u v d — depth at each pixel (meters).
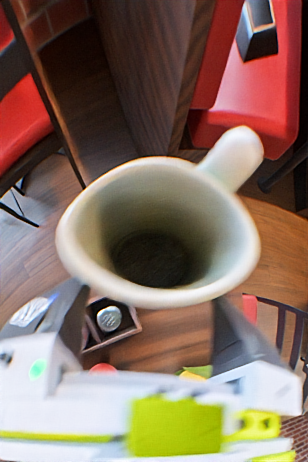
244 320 0.068
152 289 0.118
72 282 0.054
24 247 0.295
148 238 0.077
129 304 0.217
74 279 0.056
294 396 0.060
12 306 0.625
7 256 0.276
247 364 0.059
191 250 0.075
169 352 0.345
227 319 0.068
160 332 0.307
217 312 0.077
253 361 0.055
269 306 0.768
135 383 0.061
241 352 0.062
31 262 0.432
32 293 0.616
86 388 0.052
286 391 0.058
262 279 0.613
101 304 0.245
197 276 0.071
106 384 0.058
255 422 0.064
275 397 0.056
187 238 0.063
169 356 0.352
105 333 0.291
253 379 0.056
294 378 0.060
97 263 0.052
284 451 0.059
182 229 0.053
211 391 0.067
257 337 0.064
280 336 0.425
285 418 1.842
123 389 0.054
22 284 0.535
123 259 0.094
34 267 0.474
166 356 0.352
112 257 0.087
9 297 0.562
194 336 0.317
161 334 0.311
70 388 0.051
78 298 0.054
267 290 0.671
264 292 0.691
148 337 0.314
